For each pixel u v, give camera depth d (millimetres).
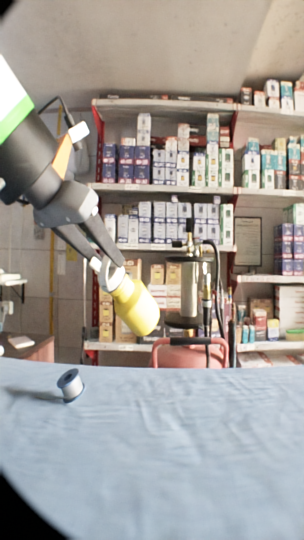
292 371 654
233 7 985
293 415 457
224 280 1737
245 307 1645
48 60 1247
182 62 1326
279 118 1658
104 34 1119
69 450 349
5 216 1657
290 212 1598
